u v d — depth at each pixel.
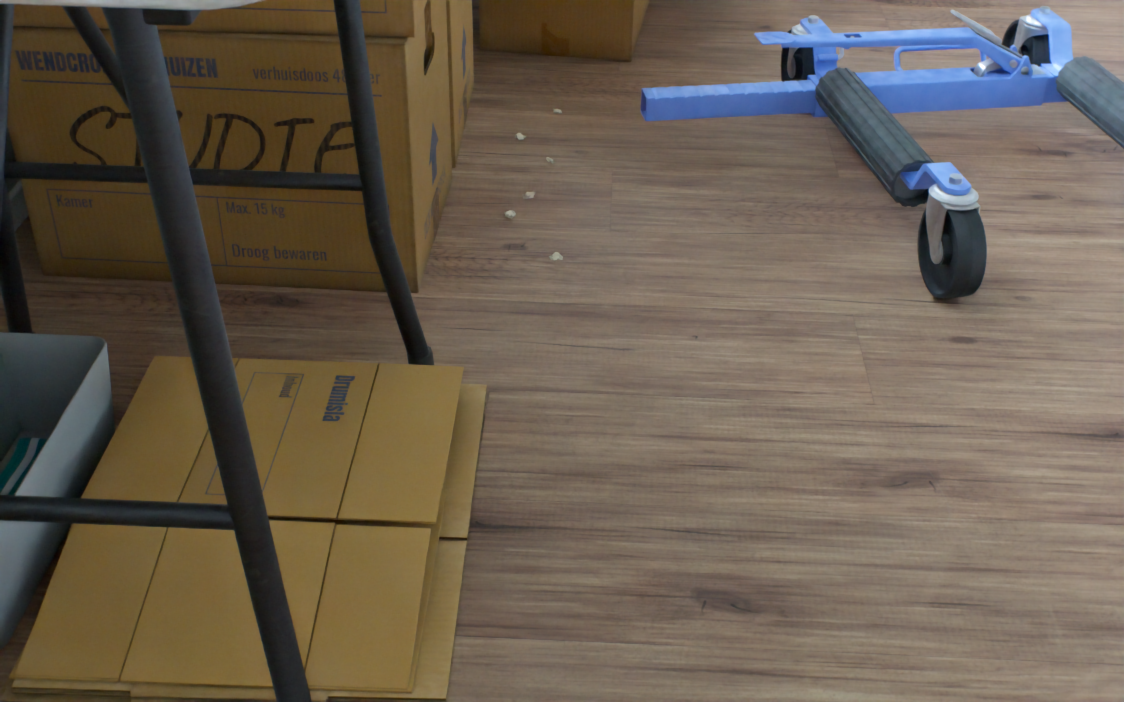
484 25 2.347
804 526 1.341
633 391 1.527
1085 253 1.817
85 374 1.400
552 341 1.608
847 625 1.229
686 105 2.020
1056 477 1.415
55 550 1.277
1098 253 1.818
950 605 1.253
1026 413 1.509
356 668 1.122
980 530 1.342
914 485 1.398
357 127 1.323
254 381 1.413
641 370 1.562
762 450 1.442
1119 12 2.617
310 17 1.502
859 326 1.651
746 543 1.318
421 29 1.609
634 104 2.196
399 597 1.174
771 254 1.795
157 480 1.275
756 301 1.695
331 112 1.557
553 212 1.879
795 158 2.041
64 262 1.692
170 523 0.934
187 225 0.800
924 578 1.283
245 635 1.143
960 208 1.642
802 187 1.961
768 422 1.484
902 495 1.385
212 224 1.649
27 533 1.203
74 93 1.561
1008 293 1.725
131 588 1.176
